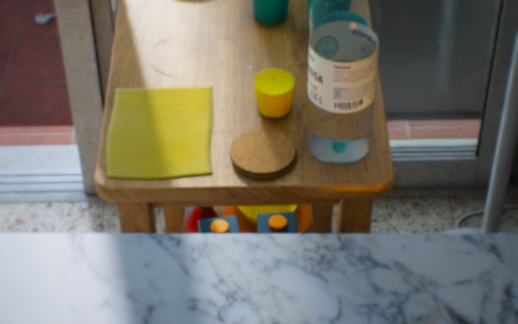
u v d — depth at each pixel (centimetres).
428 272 138.9
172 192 150.7
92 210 252.2
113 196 151.0
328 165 153.7
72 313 134.0
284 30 177.7
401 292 136.4
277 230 196.1
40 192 255.9
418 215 250.8
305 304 135.0
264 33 177.1
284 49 173.9
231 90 166.2
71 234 143.9
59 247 142.2
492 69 234.6
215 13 181.3
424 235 143.7
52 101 281.6
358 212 157.8
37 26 306.1
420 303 135.1
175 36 176.5
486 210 218.9
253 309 134.4
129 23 179.2
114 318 133.4
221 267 139.6
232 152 154.3
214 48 174.1
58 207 252.9
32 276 138.5
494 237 143.4
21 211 252.0
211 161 154.4
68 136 271.4
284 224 196.1
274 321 133.0
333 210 252.0
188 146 156.6
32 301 135.4
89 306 134.8
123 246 142.3
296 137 158.2
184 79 168.2
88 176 251.5
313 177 151.9
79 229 247.7
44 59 294.8
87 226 248.4
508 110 200.9
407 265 139.7
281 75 160.5
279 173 151.8
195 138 157.9
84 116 239.7
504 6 223.1
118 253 141.4
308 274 138.6
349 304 135.0
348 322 132.9
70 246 142.3
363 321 133.0
